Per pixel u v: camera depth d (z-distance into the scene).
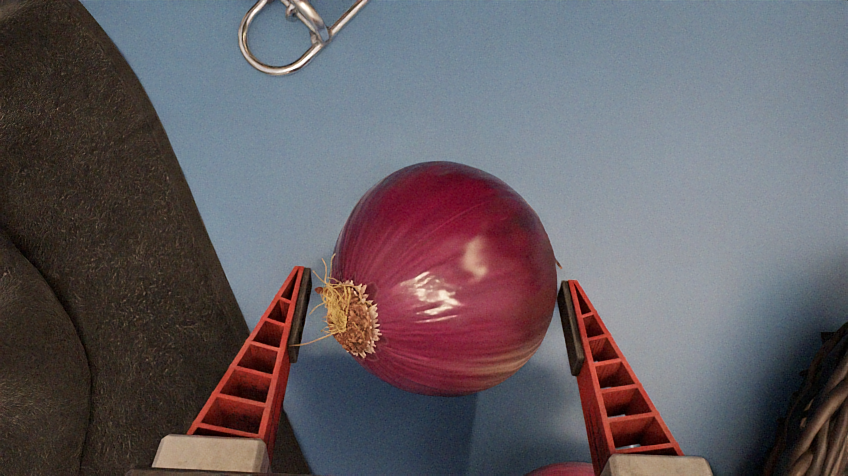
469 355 0.185
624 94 0.257
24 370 0.236
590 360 0.179
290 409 0.256
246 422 0.168
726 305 0.251
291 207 0.260
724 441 0.248
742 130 0.254
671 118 0.255
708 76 0.256
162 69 0.265
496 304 0.182
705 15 0.257
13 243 0.262
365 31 0.262
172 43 0.266
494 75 0.259
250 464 0.146
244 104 0.263
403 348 0.183
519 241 0.188
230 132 0.263
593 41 0.258
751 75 0.255
